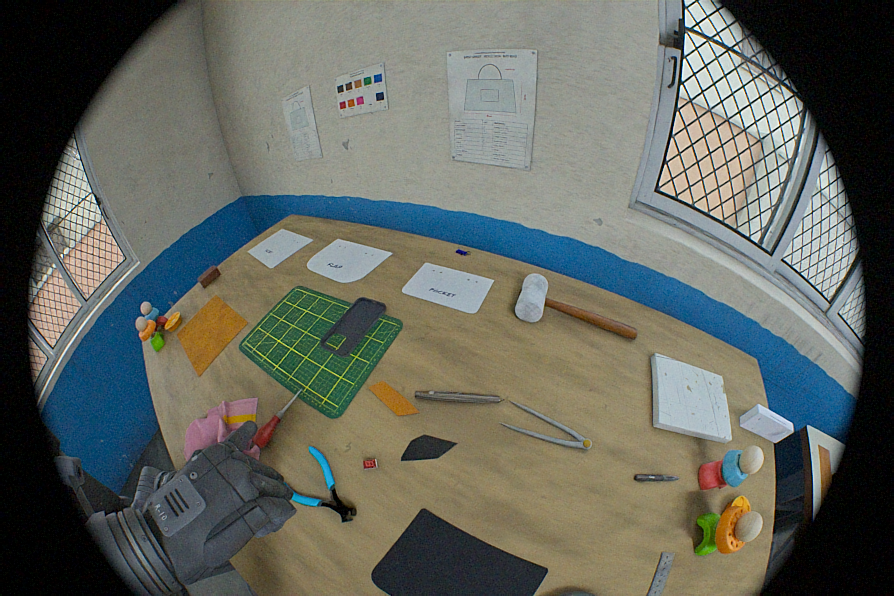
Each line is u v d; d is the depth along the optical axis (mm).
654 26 139
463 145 545
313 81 533
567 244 602
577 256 608
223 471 106
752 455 153
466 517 275
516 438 351
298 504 275
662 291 522
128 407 733
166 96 434
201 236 1108
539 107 400
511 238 677
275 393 406
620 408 363
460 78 415
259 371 438
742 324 399
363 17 332
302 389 412
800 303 262
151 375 406
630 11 140
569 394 394
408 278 617
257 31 372
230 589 439
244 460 127
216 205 1127
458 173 613
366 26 355
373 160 695
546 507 274
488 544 245
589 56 265
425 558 234
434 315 530
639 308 524
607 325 465
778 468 436
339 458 333
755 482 178
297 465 318
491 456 335
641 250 496
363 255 699
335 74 498
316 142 722
